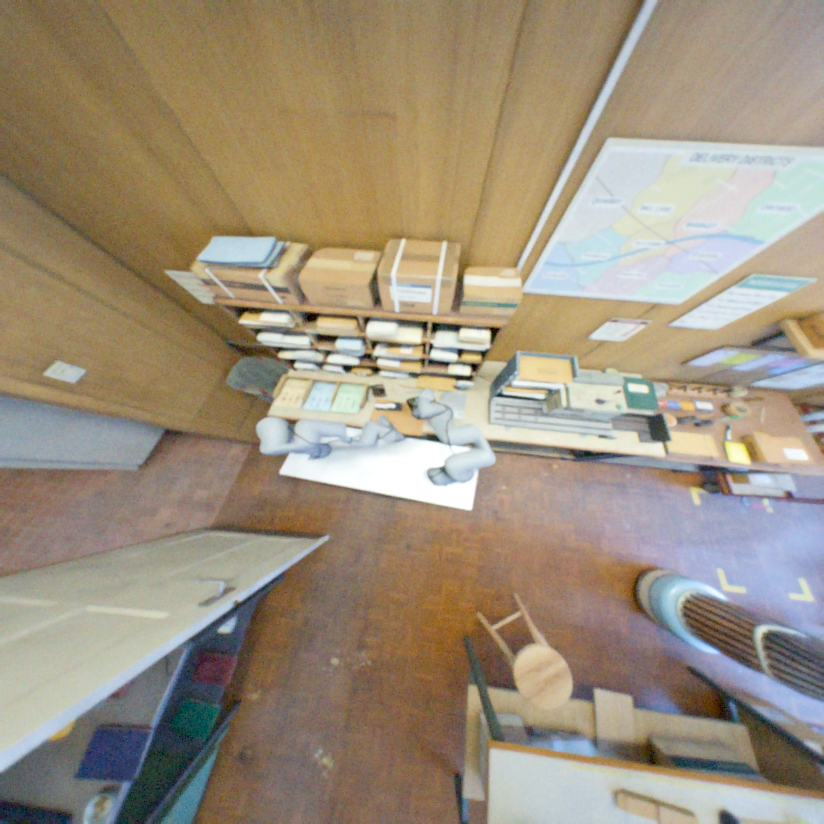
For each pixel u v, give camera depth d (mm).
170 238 895
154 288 1171
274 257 760
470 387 1299
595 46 420
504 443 1913
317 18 422
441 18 410
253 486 1958
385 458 1321
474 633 1552
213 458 2061
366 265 791
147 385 1212
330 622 1573
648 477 2006
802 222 630
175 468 2021
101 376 1038
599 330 1123
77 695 472
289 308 877
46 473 1998
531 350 1359
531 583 1673
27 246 804
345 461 1313
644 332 1114
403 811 1235
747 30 391
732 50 409
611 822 786
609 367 1445
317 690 1431
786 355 1144
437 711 1395
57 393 914
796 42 396
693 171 557
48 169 709
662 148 526
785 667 1031
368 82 486
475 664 1299
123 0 426
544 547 1772
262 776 1284
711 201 607
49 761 813
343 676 1459
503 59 442
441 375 1429
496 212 692
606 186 601
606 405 1121
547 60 438
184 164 659
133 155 651
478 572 1701
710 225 659
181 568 1050
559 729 1225
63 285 893
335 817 1226
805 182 554
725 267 768
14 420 1343
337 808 1238
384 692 1429
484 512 1878
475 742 1204
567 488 1963
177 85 518
